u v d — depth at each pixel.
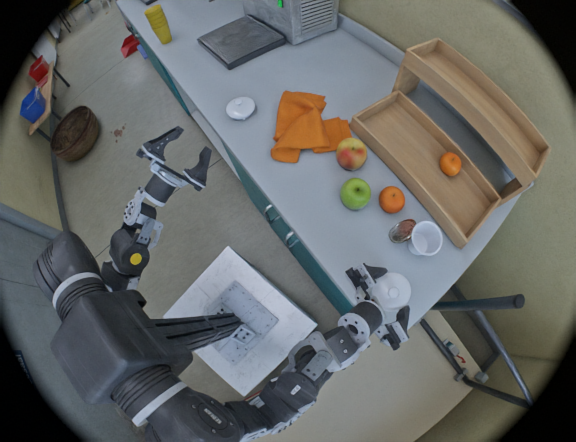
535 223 0.609
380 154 0.622
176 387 0.259
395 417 0.903
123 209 1.636
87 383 0.202
